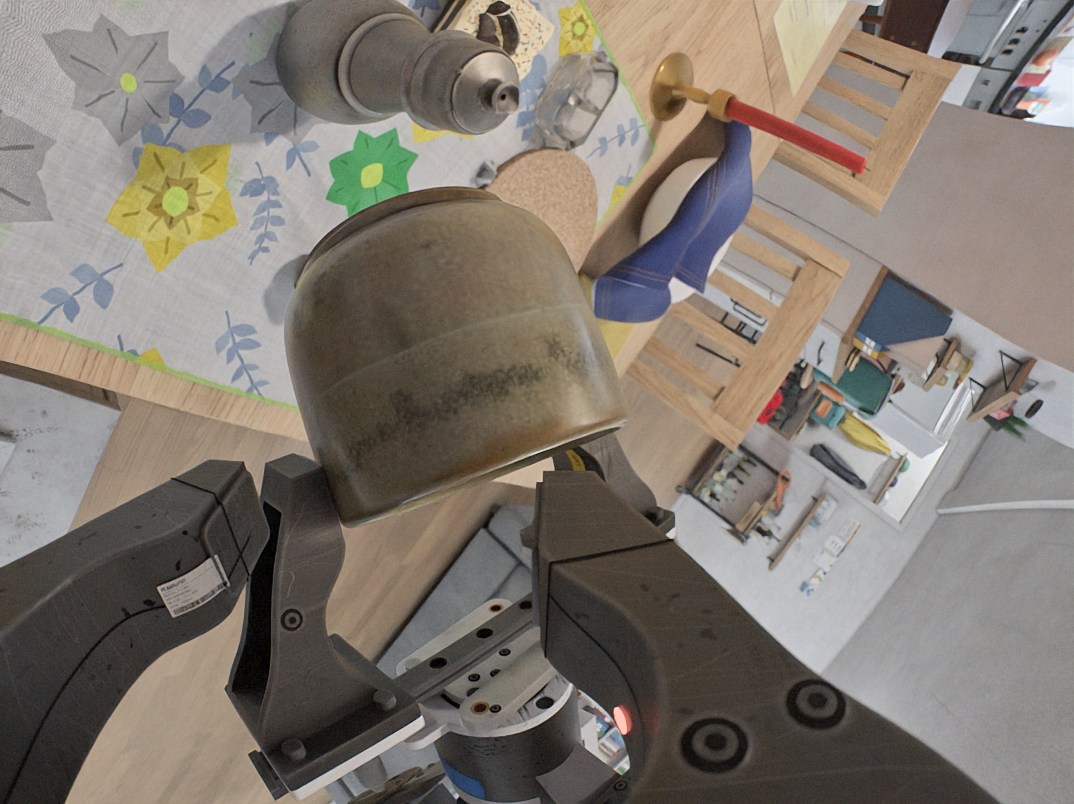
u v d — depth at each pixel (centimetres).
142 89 22.8
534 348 11.7
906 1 162.3
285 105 29.6
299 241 36.1
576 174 50.9
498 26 31.8
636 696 6.0
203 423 122.3
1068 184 146.2
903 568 435.0
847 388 226.1
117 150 23.6
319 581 12.4
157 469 117.8
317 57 23.0
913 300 165.8
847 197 93.2
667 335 293.9
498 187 45.1
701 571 6.6
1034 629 188.2
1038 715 161.6
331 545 12.7
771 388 93.4
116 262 26.9
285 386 42.1
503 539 243.4
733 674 5.0
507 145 44.3
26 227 22.2
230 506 8.8
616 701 6.7
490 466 11.0
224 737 204.2
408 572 237.2
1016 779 154.0
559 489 8.6
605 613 6.4
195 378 35.6
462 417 11.0
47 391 48.7
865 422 638.4
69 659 6.0
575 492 8.5
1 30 18.5
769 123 48.1
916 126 88.7
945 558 337.7
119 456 107.5
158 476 118.9
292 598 11.9
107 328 28.5
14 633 5.3
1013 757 159.1
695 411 96.6
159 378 33.4
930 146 169.4
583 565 6.9
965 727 184.3
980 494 329.1
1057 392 147.8
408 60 20.4
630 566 6.8
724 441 93.9
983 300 151.6
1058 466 255.4
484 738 15.7
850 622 446.3
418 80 20.5
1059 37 241.6
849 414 658.0
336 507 12.8
